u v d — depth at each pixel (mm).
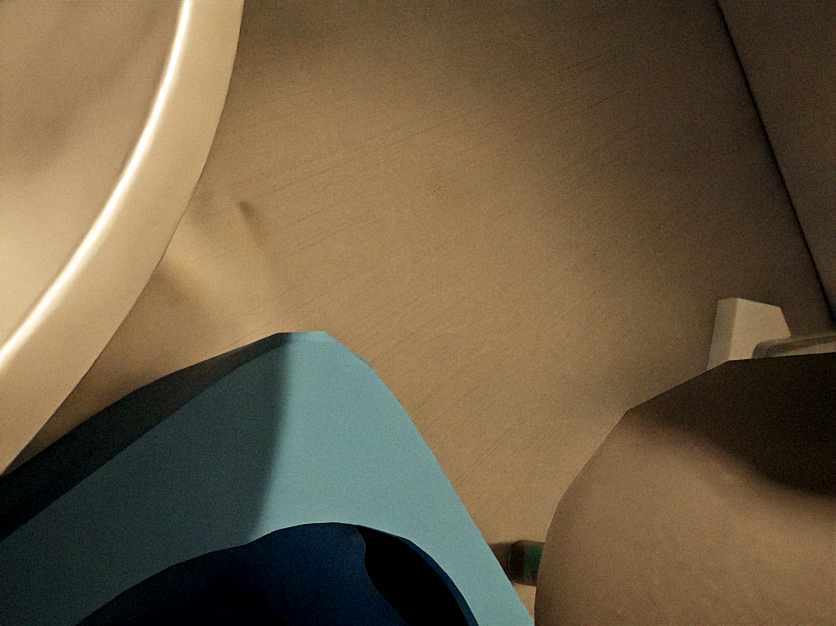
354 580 117
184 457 81
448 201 177
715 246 267
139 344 120
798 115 306
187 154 61
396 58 173
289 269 142
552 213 204
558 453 187
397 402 103
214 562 112
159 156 59
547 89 213
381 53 170
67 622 70
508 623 109
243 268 136
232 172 138
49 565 70
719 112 291
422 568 128
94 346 53
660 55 265
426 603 134
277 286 140
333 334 147
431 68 181
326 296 147
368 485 97
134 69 68
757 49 306
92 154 68
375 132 164
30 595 69
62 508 72
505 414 177
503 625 109
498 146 193
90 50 77
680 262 248
